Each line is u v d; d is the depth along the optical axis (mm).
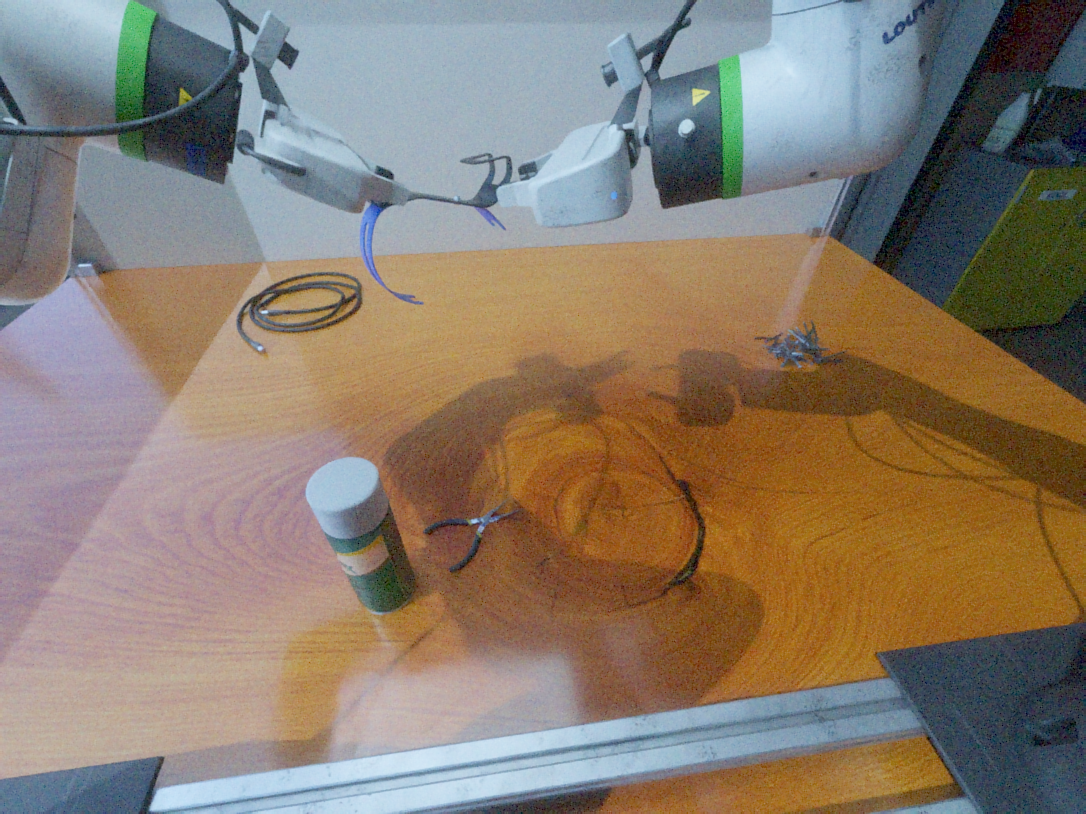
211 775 405
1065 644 440
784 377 817
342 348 883
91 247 1088
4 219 302
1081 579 539
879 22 299
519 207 1150
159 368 837
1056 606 515
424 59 936
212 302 1011
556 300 1017
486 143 1049
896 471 659
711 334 918
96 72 311
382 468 663
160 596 524
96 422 733
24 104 302
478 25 912
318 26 884
